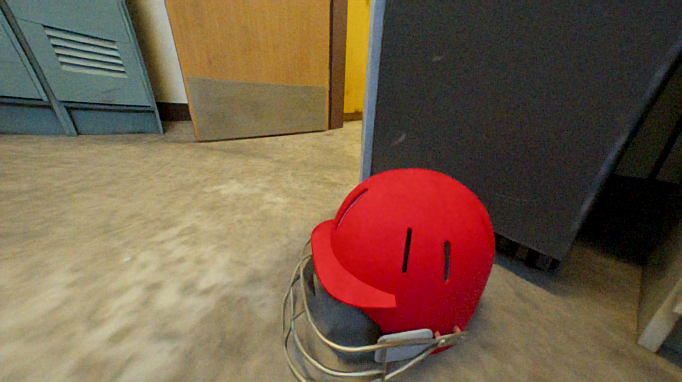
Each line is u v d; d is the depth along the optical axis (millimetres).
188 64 1170
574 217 421
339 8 1650
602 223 736
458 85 515
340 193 823
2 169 840
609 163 388
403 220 293
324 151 1294
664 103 691
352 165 1104
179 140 1297
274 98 1464
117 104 1266
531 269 536
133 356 343
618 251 622
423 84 575
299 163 1089
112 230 583
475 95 494
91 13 1130
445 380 327
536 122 432
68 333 376
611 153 384
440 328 330
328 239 375
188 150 1156
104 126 1261
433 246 290
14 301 427
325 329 375
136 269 477
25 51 1082
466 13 486
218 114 1297
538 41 417
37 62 1101
